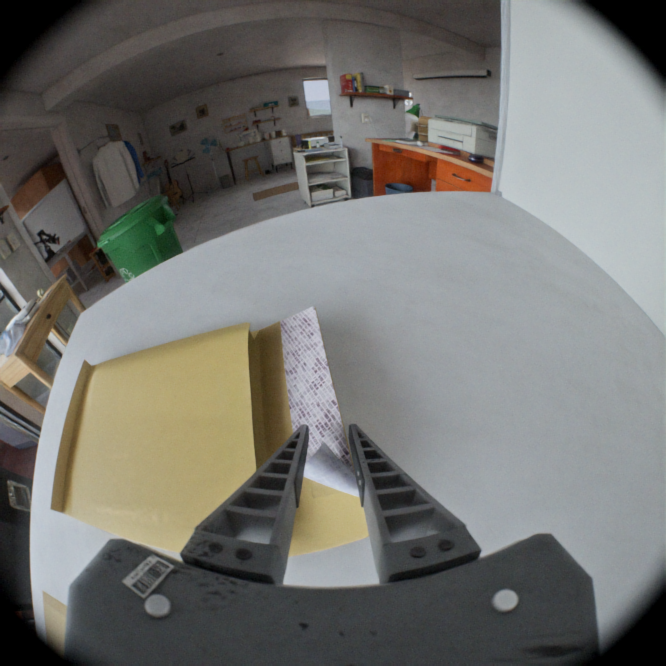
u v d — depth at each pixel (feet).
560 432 0.483
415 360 0.744
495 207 1.618
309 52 5.854
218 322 0.936
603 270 1.024
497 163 1.639
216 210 9.066
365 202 1.605
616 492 0.256
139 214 3.141
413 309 0.882
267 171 12.726
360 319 0.873
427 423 0.610
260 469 0.312
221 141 10.855
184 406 0.615
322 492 0.472
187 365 0.691
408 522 0.206
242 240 1.387
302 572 0.374
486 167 2.753
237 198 9.749
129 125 5.753
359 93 4.505
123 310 1.123
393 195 1.700
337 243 1.225
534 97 0.775
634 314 0.699
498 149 1.511
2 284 1.357
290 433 0.597
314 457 0.439
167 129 8.469
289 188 9.457
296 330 0.779
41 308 1.730
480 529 0.383
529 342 0.725
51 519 0.290
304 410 0.612
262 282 1.070
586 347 0.652
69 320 3.401
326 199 7.131
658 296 0.532
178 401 0.624
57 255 5.010
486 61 3.525
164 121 7.940
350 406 0.671
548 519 0.325
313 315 0.776
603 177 0.670
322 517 0.436
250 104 9.542
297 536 0.428
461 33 2.606
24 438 1.939
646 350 0.522
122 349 0.905
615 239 0.807
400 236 1.237
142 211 3.179
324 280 1.031
